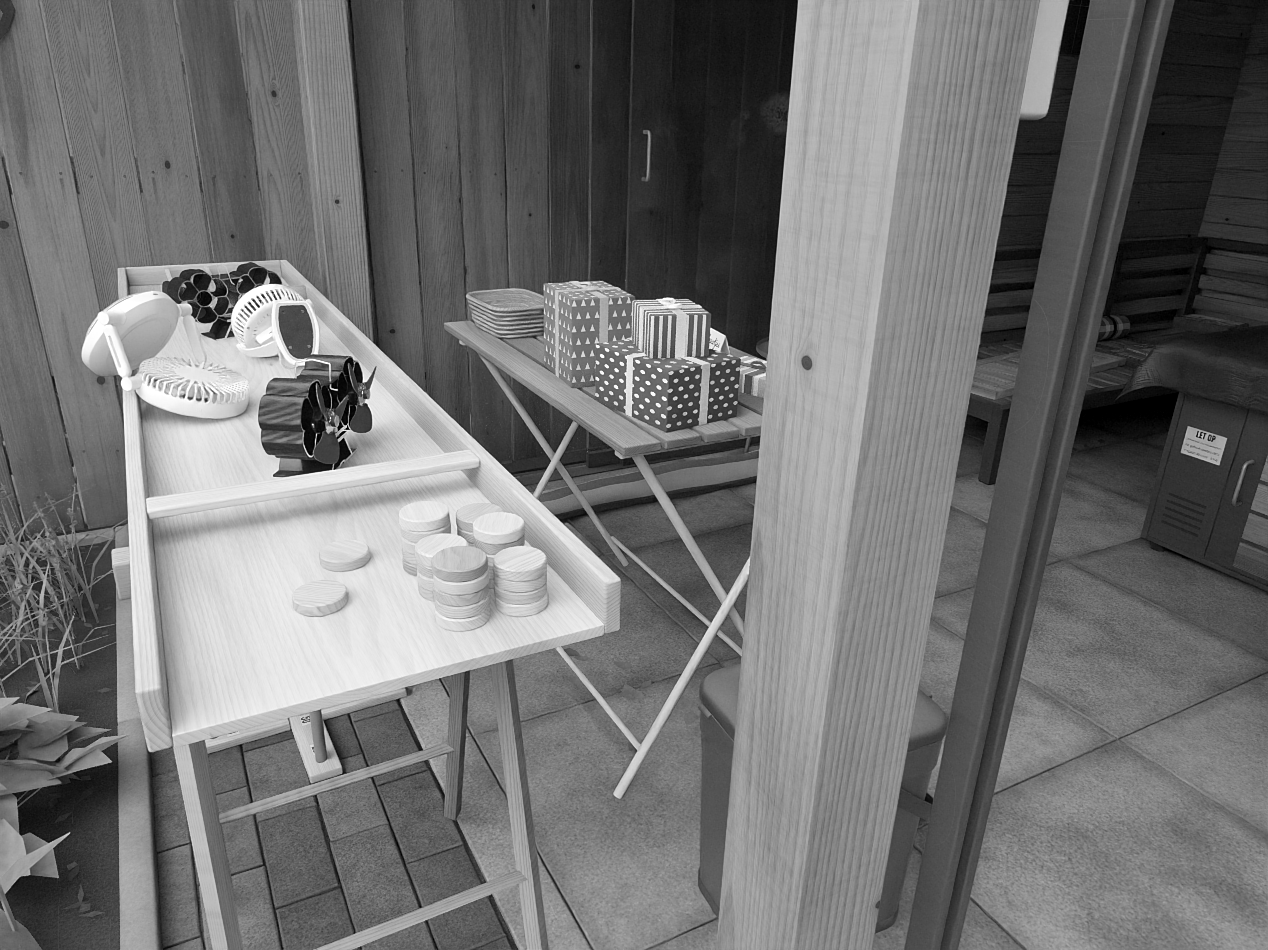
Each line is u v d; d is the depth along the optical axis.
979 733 0.817
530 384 1.647
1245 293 4.240
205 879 1.046
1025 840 1.605
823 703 0.759
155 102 2.294
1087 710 1.962
